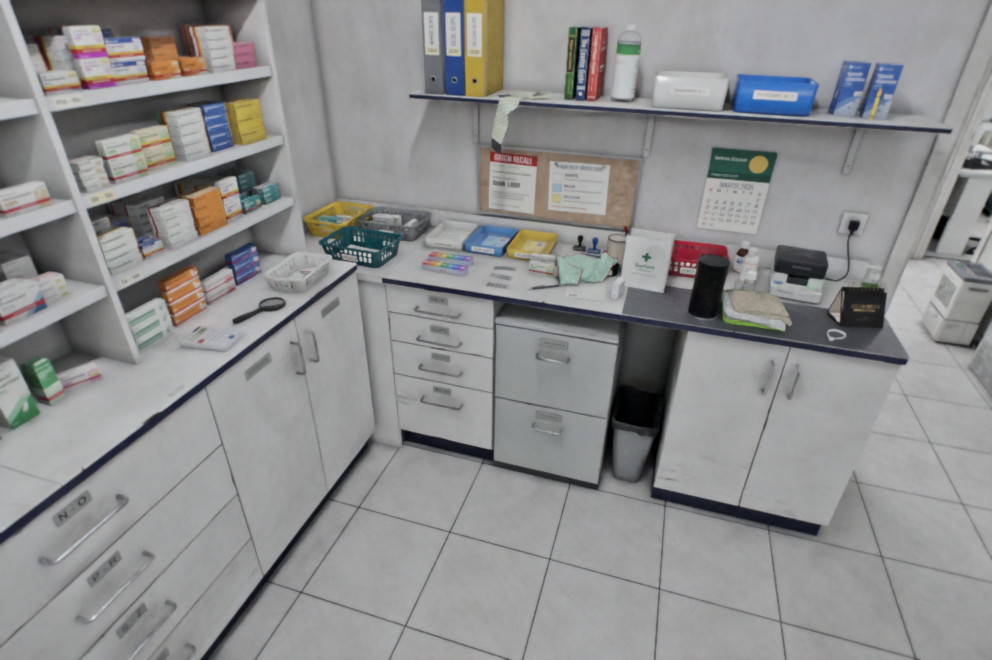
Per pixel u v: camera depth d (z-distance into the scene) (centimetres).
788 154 208.2
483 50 198.7
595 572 207.4
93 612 128.2
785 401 193.1
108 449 124.5
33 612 114.5
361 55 238.1
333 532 221.0
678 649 183.1
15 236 139.9
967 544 221.0
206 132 169.3
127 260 149.7
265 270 207.4
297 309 182.9
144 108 167.9
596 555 213.8
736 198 220.4
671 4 196.6
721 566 210.5
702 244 230.6
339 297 207.7
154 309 159.7
